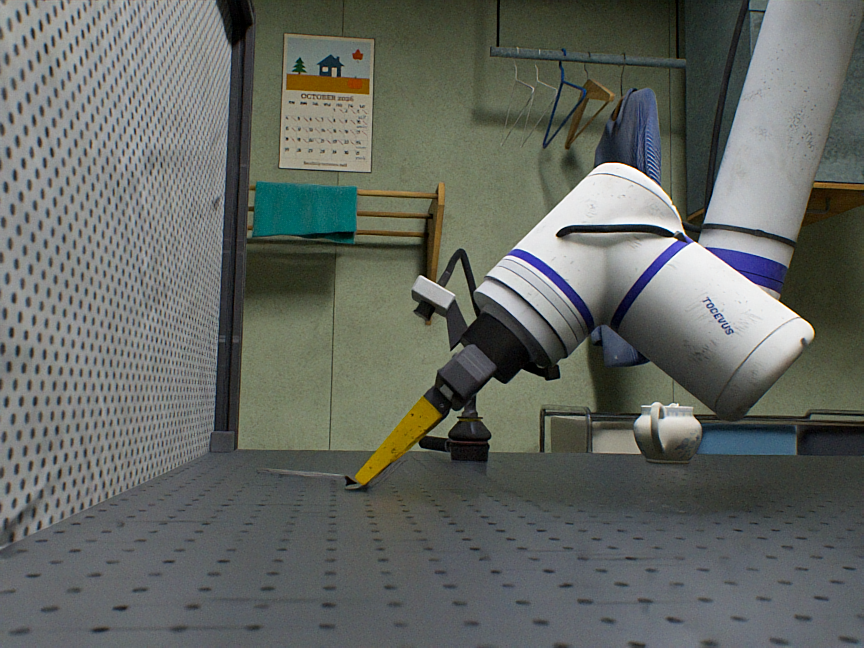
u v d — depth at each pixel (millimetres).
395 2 2335
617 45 2396
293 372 2201
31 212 393
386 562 355
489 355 602
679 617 275
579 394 2280
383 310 2244
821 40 672
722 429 1700
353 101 2290
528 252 610
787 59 680
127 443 588
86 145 473
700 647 242
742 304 558
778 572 351
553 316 590
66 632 244
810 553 396
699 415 2109
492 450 2238
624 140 1980
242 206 1032
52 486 434
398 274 2259
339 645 237
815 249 2399
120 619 259
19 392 385
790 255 693
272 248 2228
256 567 340
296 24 2298
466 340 614
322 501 551
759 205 678
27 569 327
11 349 374
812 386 2356
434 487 648
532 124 2343
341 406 2206
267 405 2186
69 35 439
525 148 2334
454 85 2330
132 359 595
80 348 474
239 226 1029
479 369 574
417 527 450
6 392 370
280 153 2253
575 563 361
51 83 414
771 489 684
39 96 399
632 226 587
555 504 559
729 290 565
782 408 2340
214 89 926
